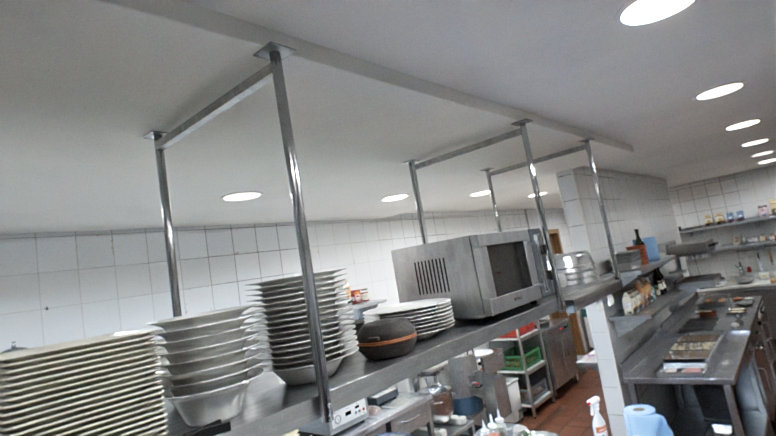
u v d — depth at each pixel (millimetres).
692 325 4612
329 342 1076
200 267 3349
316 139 1775
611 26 1343
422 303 1617
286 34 1101
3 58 915
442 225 5678
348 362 1287
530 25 1258
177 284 1408
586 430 4804
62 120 1246
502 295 1590
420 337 1438
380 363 1199
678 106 2409
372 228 4745
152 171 1855
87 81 1064
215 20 963
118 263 2967
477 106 1733
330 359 1117
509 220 6987
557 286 1917
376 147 2029
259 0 957
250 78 1113
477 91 1693
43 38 873
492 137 2201
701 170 5920
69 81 1049
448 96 1593
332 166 2245
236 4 957
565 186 3706
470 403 4580
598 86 1872
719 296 5743
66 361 692
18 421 640
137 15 856
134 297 2994
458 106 1665
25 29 837
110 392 736
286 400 984
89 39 903
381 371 1125
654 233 5181
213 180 2150
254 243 3706
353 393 1049
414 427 3759
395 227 5016
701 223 7463
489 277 1550
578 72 1676
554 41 1384
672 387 4501
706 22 1414
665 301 3846
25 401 657
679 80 1963
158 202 2421
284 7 995
